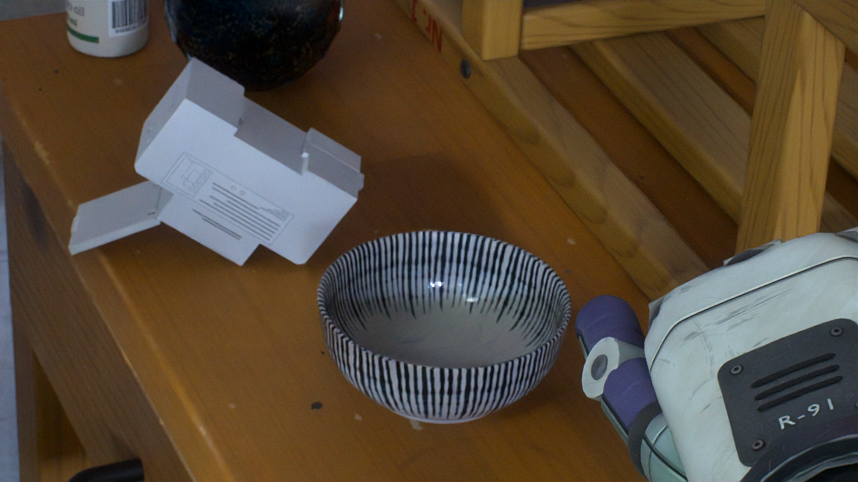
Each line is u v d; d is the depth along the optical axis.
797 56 0.979
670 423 0.595
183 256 1.156
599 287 1.150
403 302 1.105
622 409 0.638
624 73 1.283
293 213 1.135
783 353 0.578
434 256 1.104
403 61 1.328
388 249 1.096
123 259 1.152
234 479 1.017
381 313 1.099
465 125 1.273
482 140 1.261
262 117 1.140
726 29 1.333
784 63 0.989
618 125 1.280
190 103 1.104
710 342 0.595
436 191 1.216
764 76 1.005
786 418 0.557
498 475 1.027
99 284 1.163
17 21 1.347
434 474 1.025
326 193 1.129
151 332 1.103
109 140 1.244
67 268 1.227
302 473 1.022
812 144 1.002
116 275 1.141
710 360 0.590
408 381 1.019
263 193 1.129
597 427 1.058
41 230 1.266
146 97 1.282
